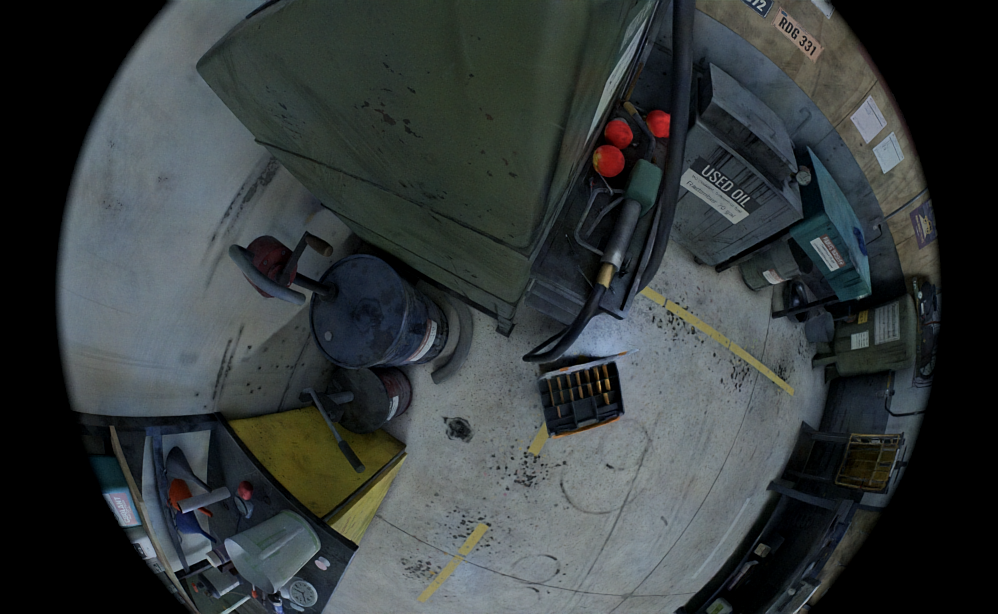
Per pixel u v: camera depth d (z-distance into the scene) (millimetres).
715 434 1278
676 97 197
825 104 380
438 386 1394
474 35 85
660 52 932
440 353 1432
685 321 1447
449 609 1012
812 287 1425
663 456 1273
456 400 1378
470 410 1366
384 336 781
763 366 1356
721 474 1203
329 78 142
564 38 75
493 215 256
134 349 212
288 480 551
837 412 979
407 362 1104
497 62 97
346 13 79
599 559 1118
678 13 115
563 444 1317
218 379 553
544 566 1124
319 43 104
